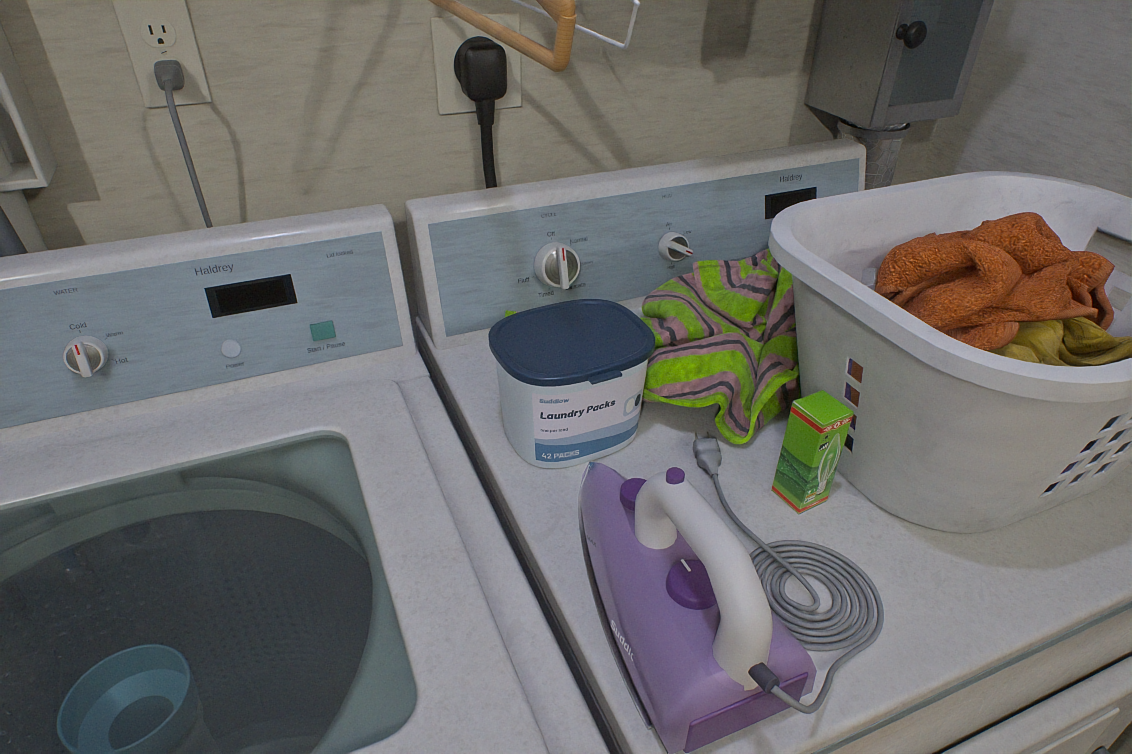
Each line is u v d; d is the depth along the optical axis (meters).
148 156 0.848
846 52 1.063
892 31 0.982
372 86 0.903
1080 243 0.774
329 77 0.879
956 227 0.805
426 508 0.650
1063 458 0.590
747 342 0.787
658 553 0.544
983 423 0.546
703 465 0.722
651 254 0.974
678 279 0.977
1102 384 0.476
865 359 0.615
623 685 0.534
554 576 0.616
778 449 0.753
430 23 0.890
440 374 0.882
